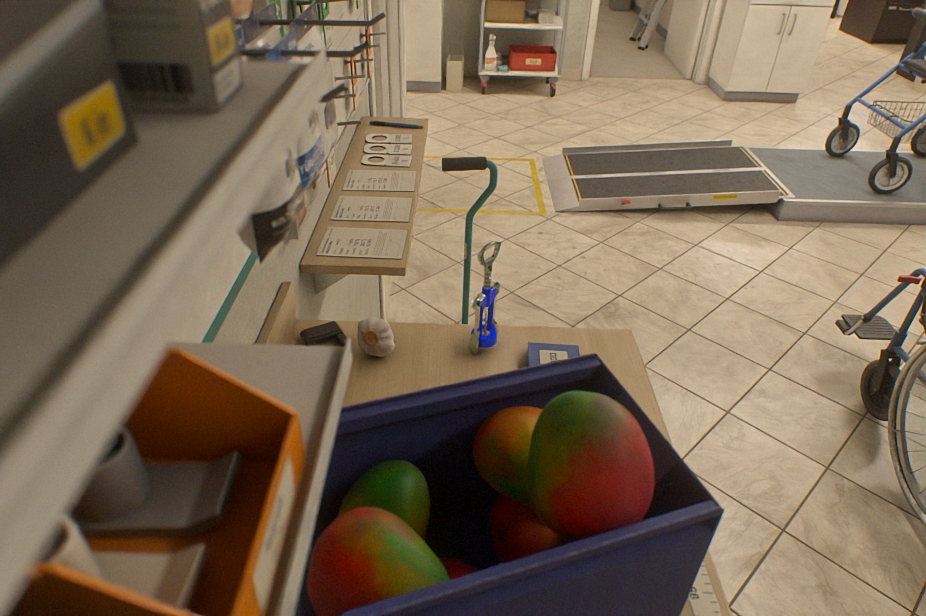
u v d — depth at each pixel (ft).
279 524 1.039
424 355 3.099
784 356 7.674
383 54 8.735
